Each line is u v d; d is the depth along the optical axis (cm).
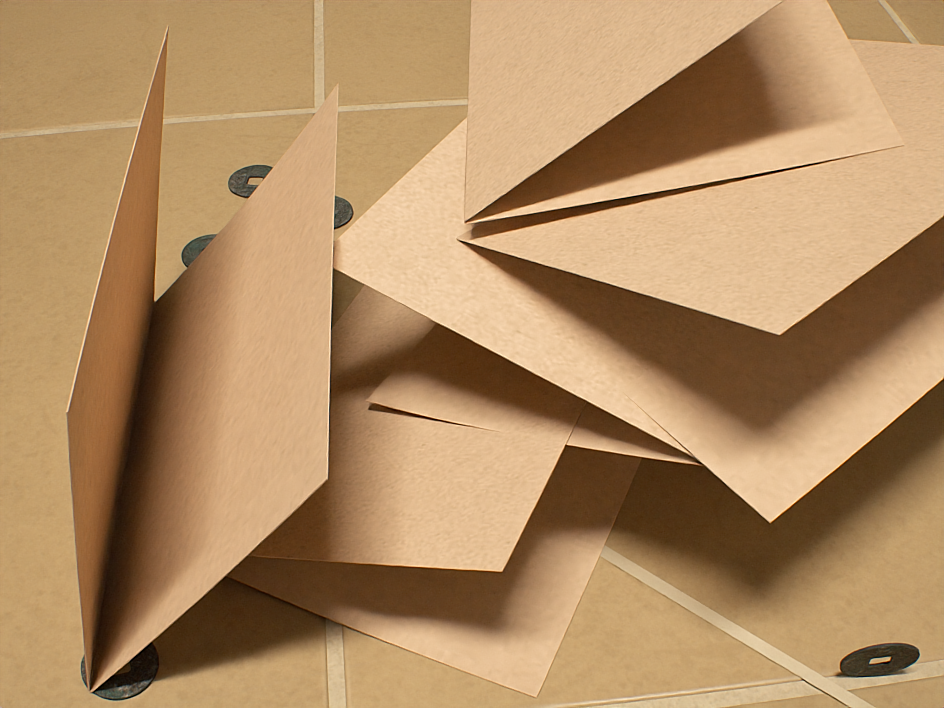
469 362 37.9
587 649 35.0
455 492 33.2
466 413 35.9
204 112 56.0
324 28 62.0
